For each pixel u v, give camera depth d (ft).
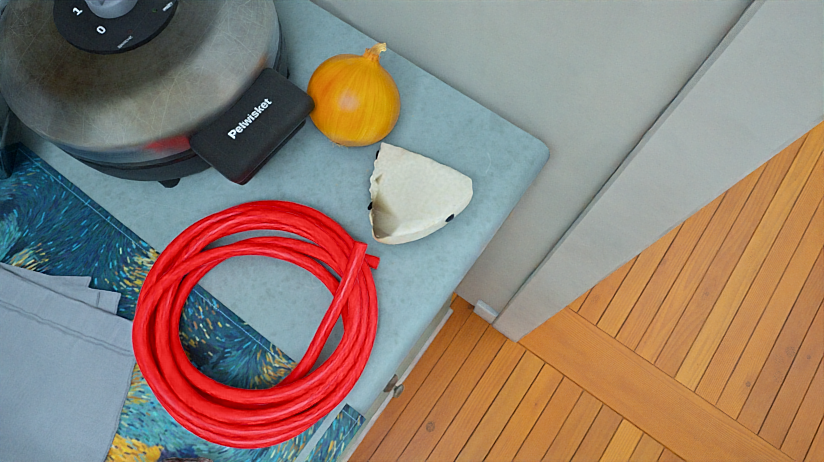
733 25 0.947
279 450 1.275
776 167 4.520
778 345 4.021
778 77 0.935
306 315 1.388
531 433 3.838
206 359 1.350
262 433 1.220
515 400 3.915
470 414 3.887
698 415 3.852
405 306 1.389
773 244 4.290
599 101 1.356
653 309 4.127
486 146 1.547
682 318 4.100
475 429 3.856
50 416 1.282
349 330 1.247
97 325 1.364
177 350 1.299
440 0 1.427
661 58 1.127
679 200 1.390
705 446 3.782
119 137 1.238
